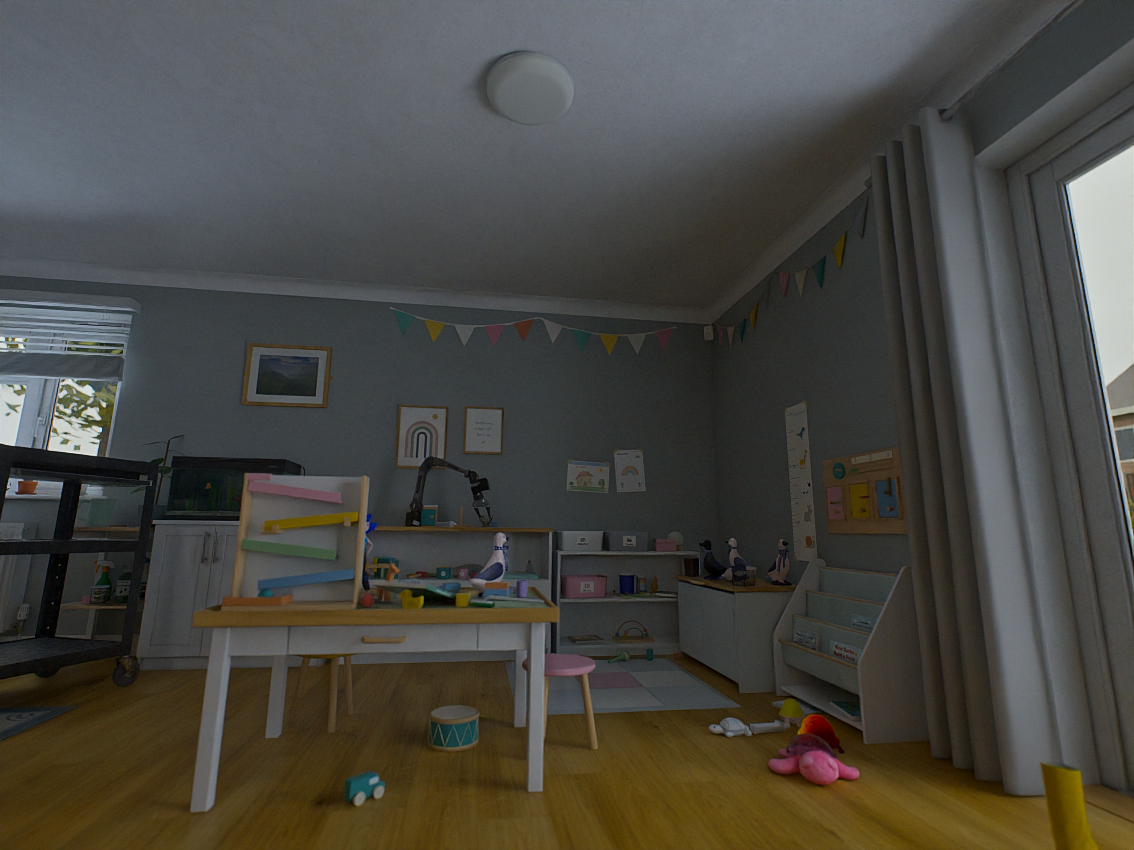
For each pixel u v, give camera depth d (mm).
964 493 1847
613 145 2459
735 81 2105
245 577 1734
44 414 3625
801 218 2997
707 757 1876
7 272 3579
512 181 2718
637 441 4030
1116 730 1667
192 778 1681
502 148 2485
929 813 1511
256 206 2948
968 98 1924
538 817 1470
